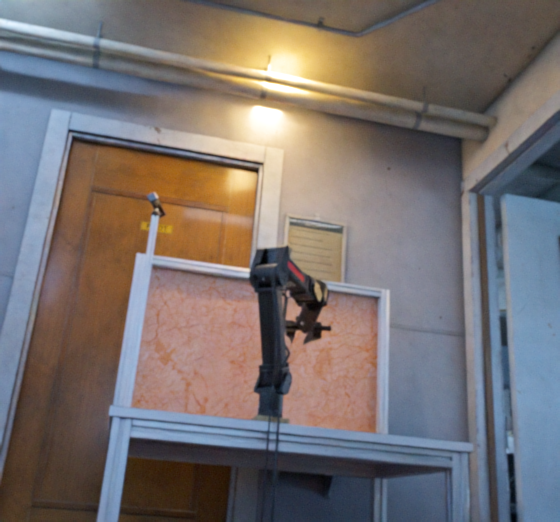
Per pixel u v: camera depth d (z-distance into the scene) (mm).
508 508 2397
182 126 2699
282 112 2825
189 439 1576
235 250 2613
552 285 2706
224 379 2239
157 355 2215
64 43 2579
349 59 2550
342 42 2464
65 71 2668
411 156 2893
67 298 2410
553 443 2475
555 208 2840
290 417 2246
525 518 2355
